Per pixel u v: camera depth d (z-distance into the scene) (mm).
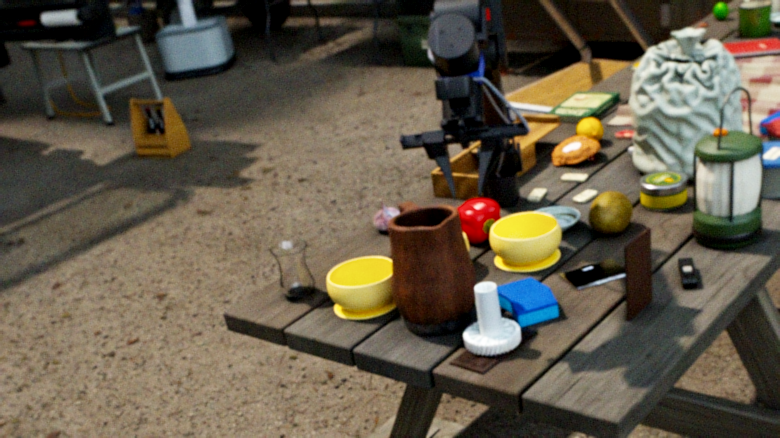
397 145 4687
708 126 1747
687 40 1737
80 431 2861
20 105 6804
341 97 5623
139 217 4396
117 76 7117
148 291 3664
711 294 1438
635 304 1410
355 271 1621
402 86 5617
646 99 1768
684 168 1784
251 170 4724
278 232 3969
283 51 6956
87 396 3037
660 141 1793
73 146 5634
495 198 1843
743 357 1738
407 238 1380
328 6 7717
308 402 2798
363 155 4648
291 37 7340
